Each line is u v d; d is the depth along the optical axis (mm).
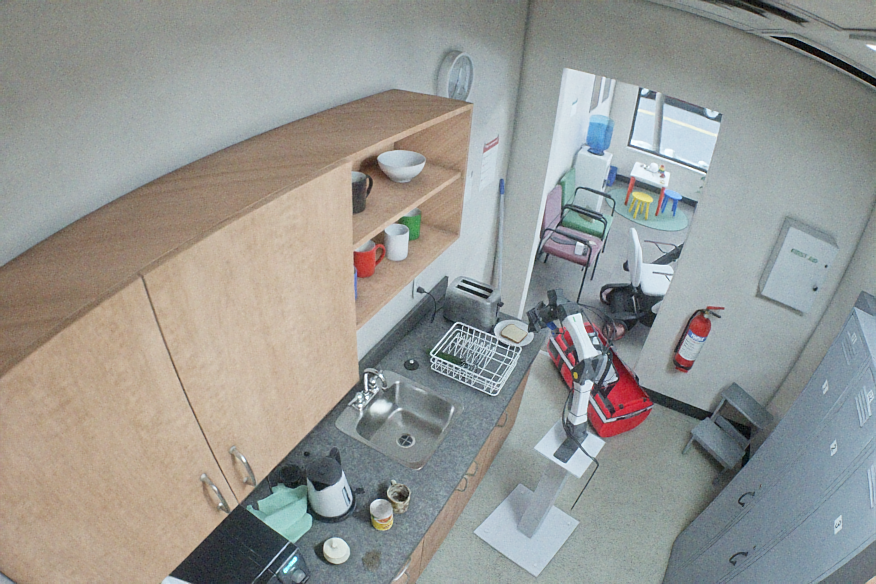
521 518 2448
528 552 2268
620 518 2441
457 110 1351
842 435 1021
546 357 3569
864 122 1589
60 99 598
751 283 2427
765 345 2540
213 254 714
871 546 629
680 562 1959
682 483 2620
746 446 2503
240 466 952
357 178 1281
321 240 969
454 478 1690
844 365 1170
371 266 1439
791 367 2487
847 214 1880
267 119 1104
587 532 2375
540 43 2407
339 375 1234
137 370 631
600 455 2831
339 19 1170
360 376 2041
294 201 851
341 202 985
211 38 847
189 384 748
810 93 1722
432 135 1546
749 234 2305
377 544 1445
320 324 1073
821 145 1816
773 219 2178
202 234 696
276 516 1448
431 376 2116
